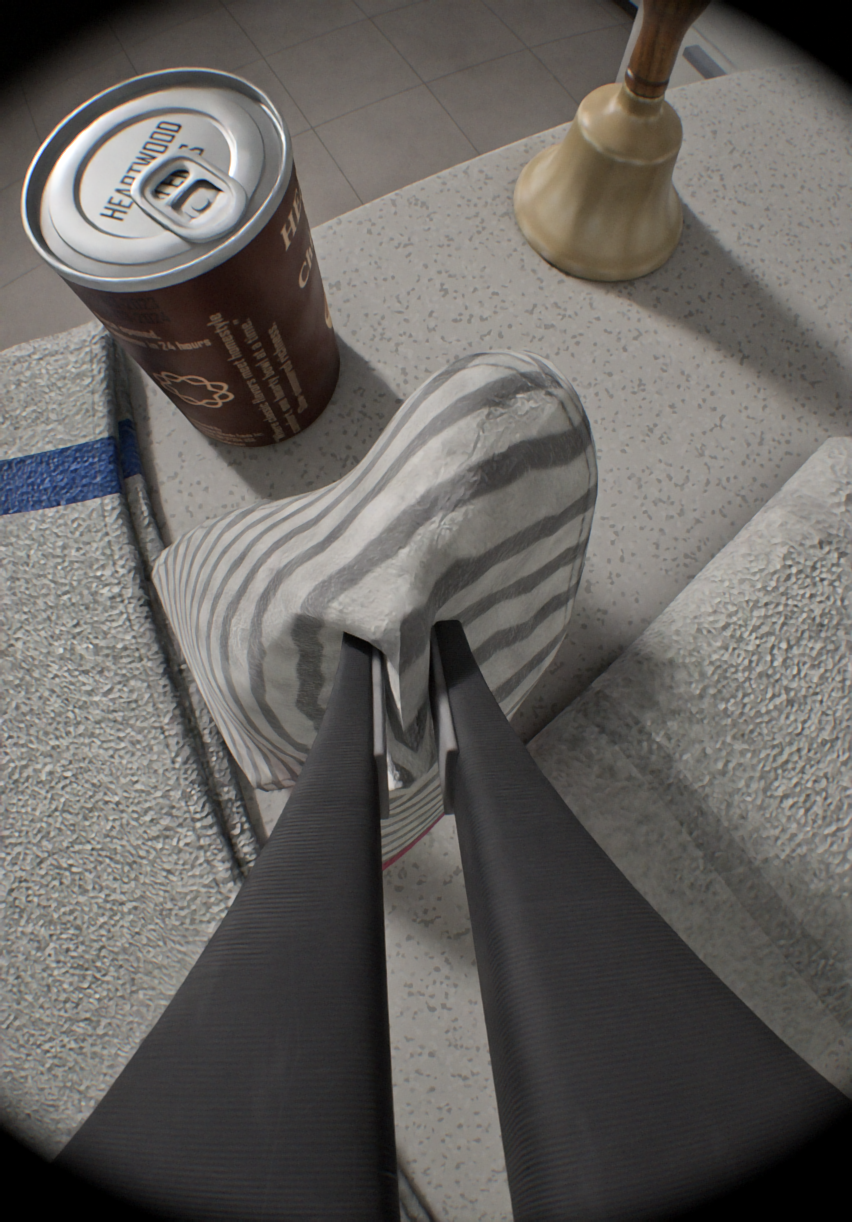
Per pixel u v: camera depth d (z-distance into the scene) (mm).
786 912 188
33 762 224
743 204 264
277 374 199
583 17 1328
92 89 1306
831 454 221
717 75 972
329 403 251
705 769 194
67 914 217
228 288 149
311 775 53
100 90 1304
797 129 271
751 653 201
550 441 81
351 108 1285
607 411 251
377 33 1317
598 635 240
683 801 192
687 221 262
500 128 1277
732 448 249
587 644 239
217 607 110
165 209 139
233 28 1325
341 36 1316
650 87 187
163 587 194
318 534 83
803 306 257
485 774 53
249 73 1302
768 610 204
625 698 201
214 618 111
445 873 229
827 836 190
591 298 257
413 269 259
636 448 249
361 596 66
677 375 253
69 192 141
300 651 86
